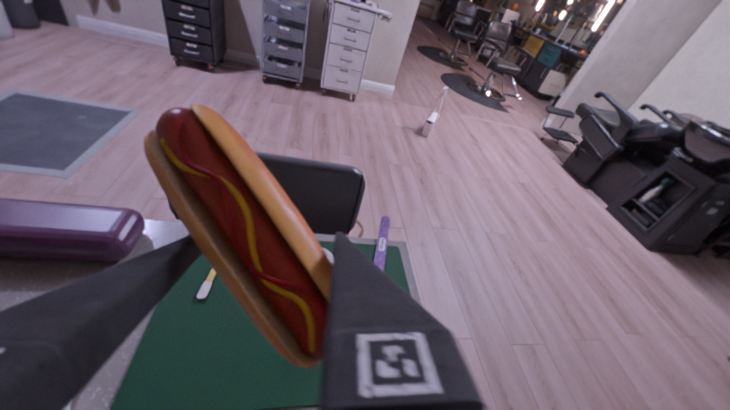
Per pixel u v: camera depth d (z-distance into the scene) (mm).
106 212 449
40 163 1479
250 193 144
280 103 2625
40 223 410
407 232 1785
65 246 407
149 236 498
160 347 381
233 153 142
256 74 2963
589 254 2094
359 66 2814
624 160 2653
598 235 2316
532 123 4084
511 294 1623
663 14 3242
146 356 371
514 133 3592
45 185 1394
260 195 139
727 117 3069
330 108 2808
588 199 2749
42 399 74
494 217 2139
